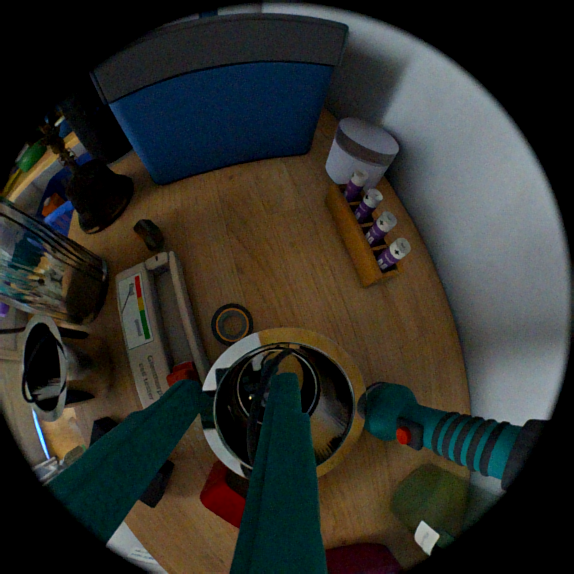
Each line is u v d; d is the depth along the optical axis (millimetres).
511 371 108
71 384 91
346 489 137
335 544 116
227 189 201
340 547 111
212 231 188
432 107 107
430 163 152
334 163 192
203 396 90
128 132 113
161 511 116
